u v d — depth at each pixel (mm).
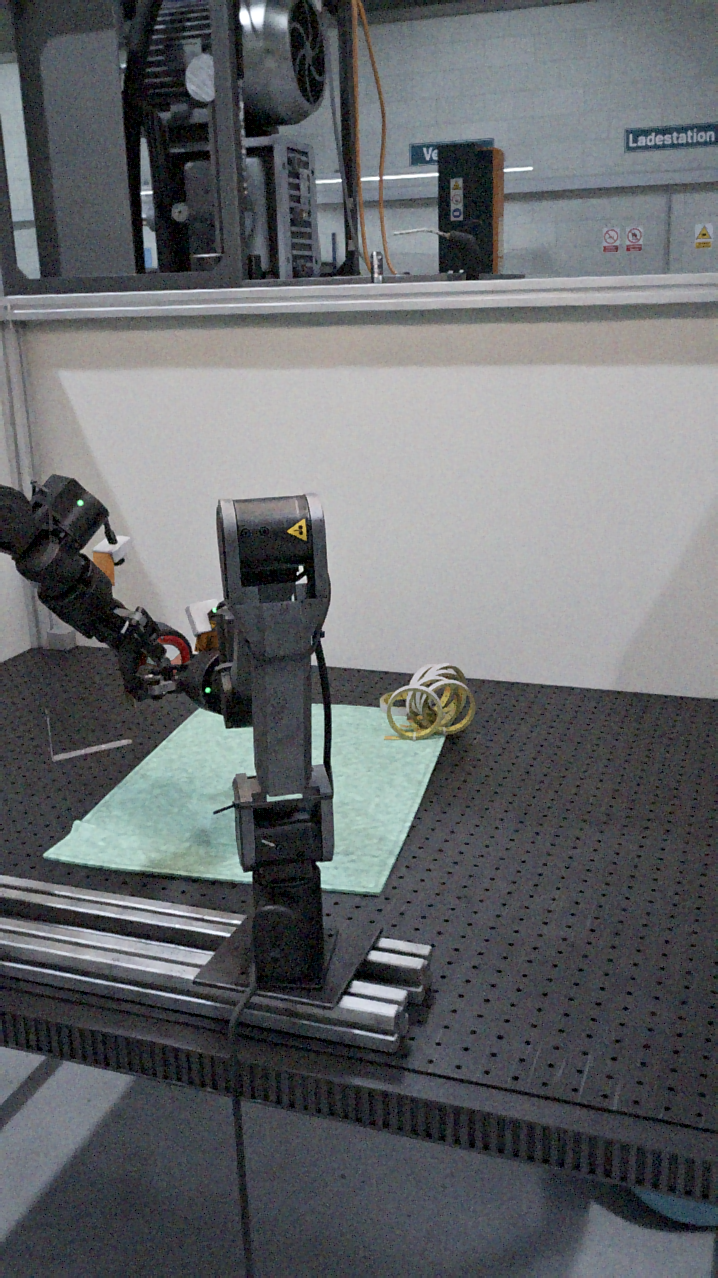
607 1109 942
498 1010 1073
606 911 1235
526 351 1794
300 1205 1864
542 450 1829
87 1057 1085
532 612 1910
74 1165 1966
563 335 1769
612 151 11414
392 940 1119
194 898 1289
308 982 1036
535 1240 1781
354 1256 1763
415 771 1598
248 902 1277
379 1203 1863
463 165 4677
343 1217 1837
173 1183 1919
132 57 2468
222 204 2307
